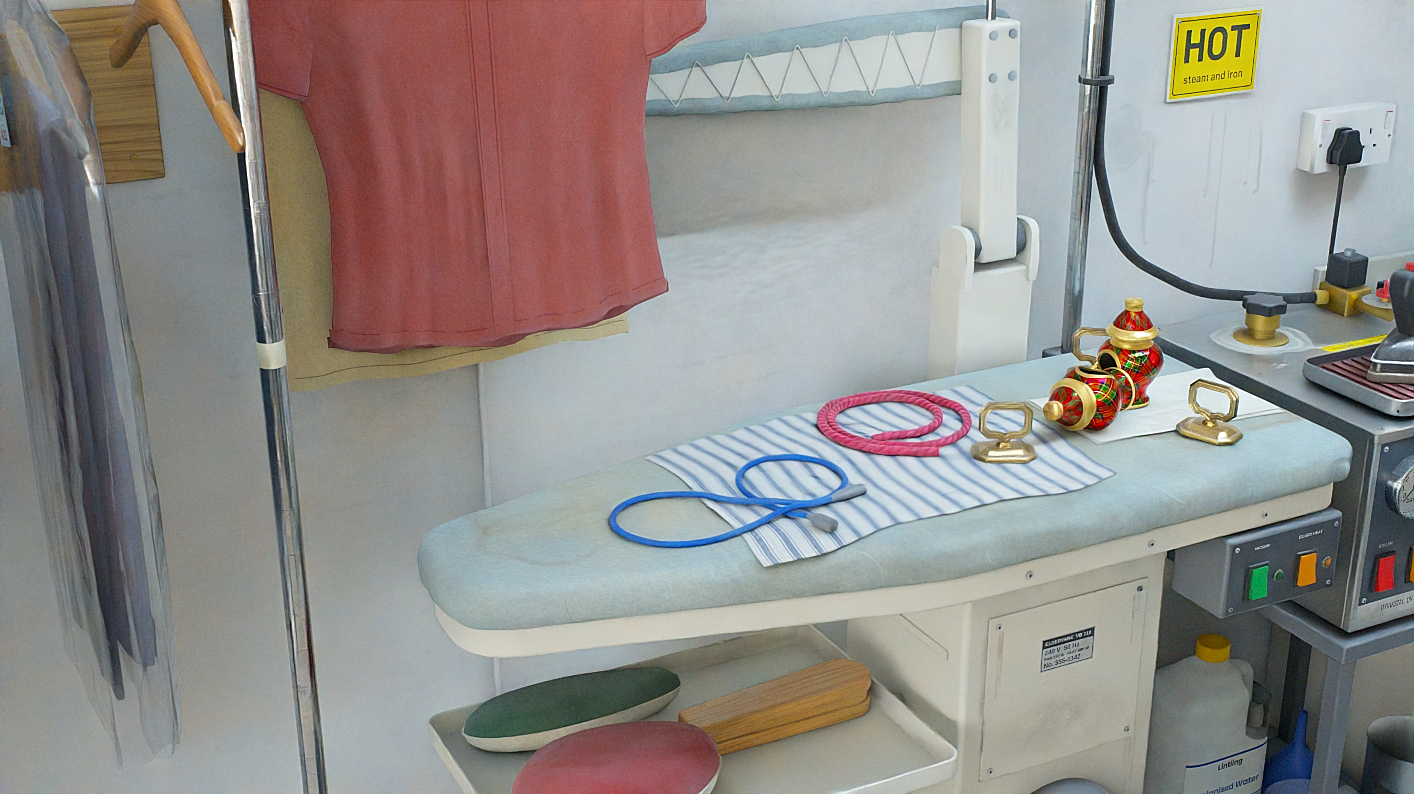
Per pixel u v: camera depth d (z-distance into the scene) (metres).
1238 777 2.590
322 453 2.055
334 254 1.771
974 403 2.120
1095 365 2.189
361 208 1.764
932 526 1.815
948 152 2.310
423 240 1.799
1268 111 2.534
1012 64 2.142
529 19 1.756
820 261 2.276
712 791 1.914
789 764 1.961
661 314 2.196
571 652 2.302
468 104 1.761
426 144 1.765
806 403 2.340
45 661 1.987
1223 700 2.525
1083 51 2.258
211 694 2.092
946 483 1.909
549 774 1.802
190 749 2.103
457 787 2.291
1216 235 2.568
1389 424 2.092
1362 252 2.714
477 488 2.161
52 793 2.043
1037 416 2.085
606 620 1.745
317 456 2.053
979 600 1.947
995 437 1.967
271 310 1.660
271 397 1.690
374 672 2.181
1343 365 2.222
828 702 2.020
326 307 1.827
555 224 1.840
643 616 1.752
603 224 1.868
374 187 1.755
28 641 1.971
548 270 1.861
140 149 1.846
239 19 1.560
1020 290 2.242
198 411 1.972
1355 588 2.143
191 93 1.855
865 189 2.271
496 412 2.138
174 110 1.853
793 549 1.764
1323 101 2.576
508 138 1.789
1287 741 2.808
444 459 2.128
